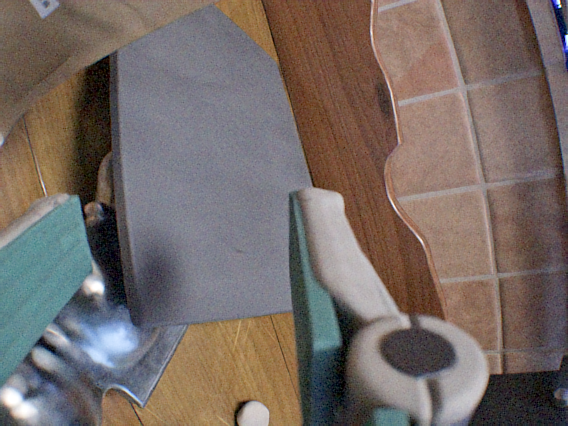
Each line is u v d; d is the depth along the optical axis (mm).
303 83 375
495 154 350
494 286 388
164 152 164
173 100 183
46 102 170
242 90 264
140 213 139
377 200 376
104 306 136
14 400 99
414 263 377
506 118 334
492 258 381
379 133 355
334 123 373
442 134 369
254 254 202
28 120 161
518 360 393
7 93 114
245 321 283
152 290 131
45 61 97
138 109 157
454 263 402
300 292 60
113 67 155
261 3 368
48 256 83
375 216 382
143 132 156
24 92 116
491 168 355
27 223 79
